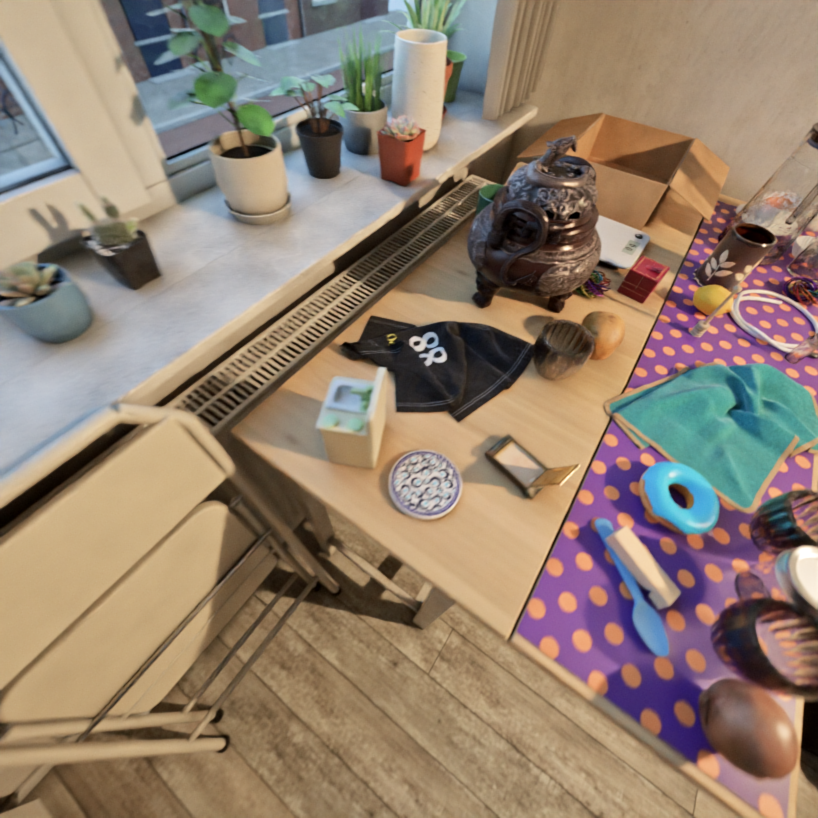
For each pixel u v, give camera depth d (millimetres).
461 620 1088
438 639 1059
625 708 396
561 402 618
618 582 465
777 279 832
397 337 670
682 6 884
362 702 973
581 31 1008
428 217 954
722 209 995
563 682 411
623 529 478
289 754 912
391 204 690
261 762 902
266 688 981
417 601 976
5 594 387
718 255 761
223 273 561
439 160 798
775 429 578
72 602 449
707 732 363
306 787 881
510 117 947
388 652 1037
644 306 762
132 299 521
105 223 480
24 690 450
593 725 969
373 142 776
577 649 423
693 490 508
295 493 778
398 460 536
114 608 509
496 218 583
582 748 942
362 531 494
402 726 950
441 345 655
